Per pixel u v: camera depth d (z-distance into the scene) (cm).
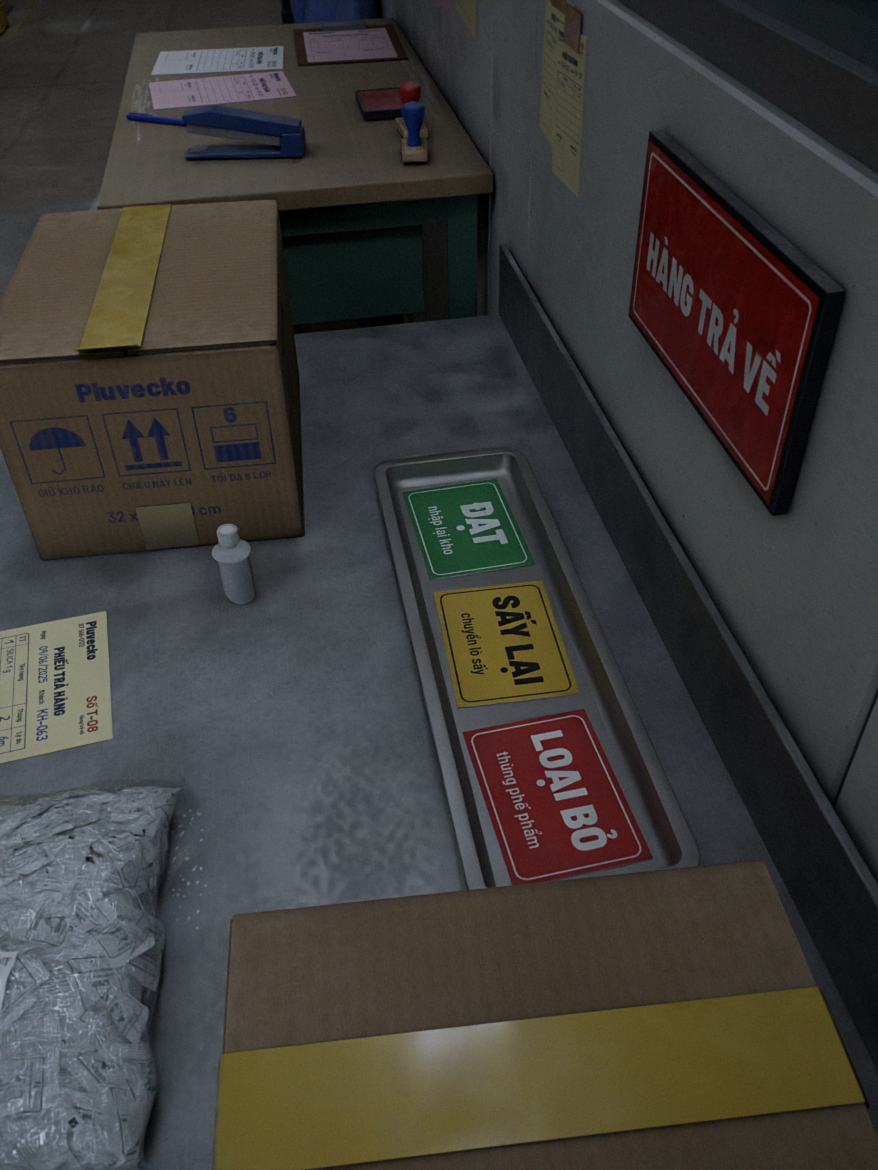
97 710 76.8
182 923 63.1
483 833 67.2
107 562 90.6
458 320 125.9
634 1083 40.6
